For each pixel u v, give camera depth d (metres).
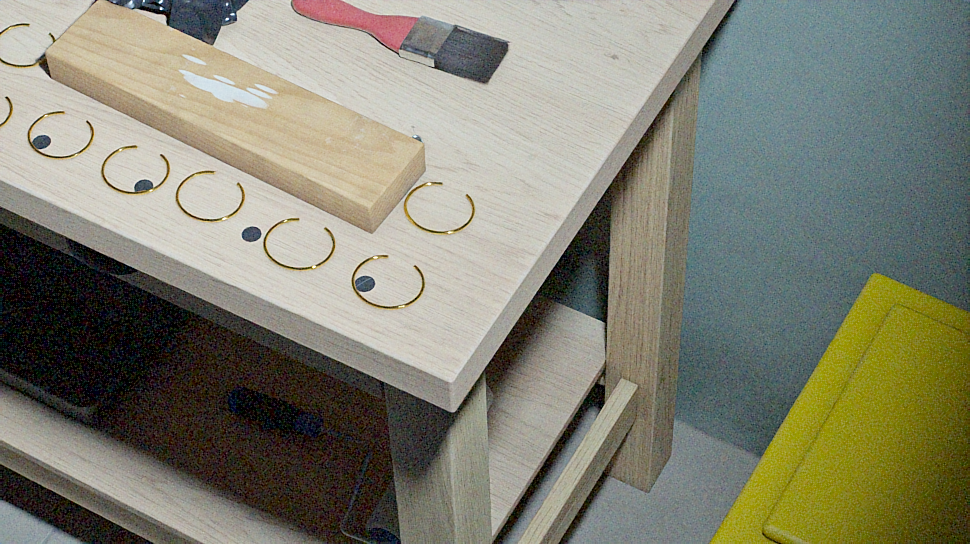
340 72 2.033
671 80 2.051
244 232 1.911
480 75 2.009
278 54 2.051
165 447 2.559
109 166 1.966
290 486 2.520
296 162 1.911
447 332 1.834
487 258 1.884
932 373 2.138
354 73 2.032
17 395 2.614
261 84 1.973
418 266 1.881
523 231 1.903
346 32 2.067
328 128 1.936
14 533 2.777
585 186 1.935
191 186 1.948
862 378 2.137
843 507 2.042
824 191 2.383
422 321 1.843
